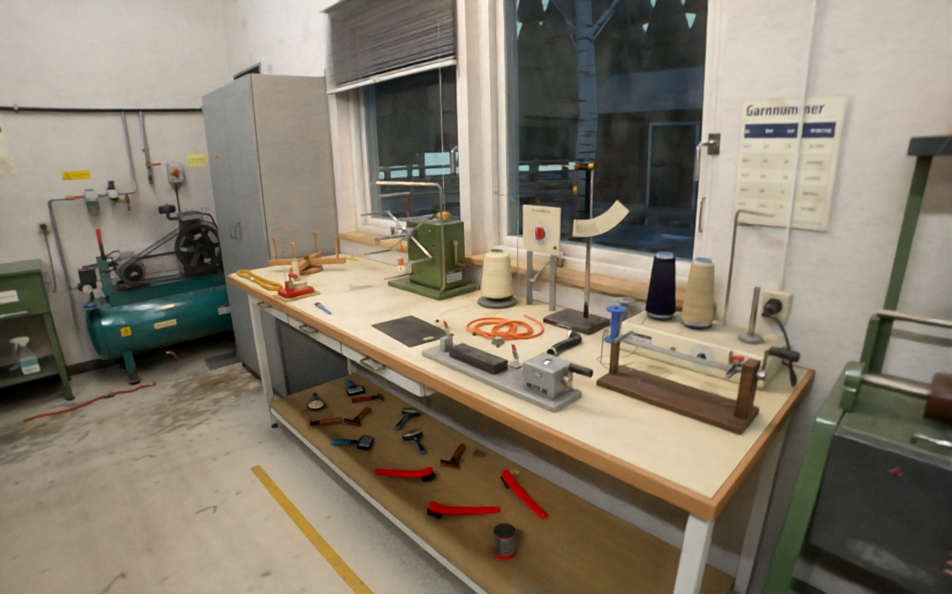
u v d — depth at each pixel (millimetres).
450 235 1913
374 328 1622
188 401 3028
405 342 1487
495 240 2104
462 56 1894
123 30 3238
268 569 1732
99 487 2178
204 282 3554
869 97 1005
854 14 993
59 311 3302
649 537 1624
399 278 2170
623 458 890
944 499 729
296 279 2010
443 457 2150
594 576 1477
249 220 2744
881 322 1018
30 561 1753
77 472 2289
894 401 919
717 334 1240
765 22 1119
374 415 2519
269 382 2652
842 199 1085
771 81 1141
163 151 3577
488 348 1432
